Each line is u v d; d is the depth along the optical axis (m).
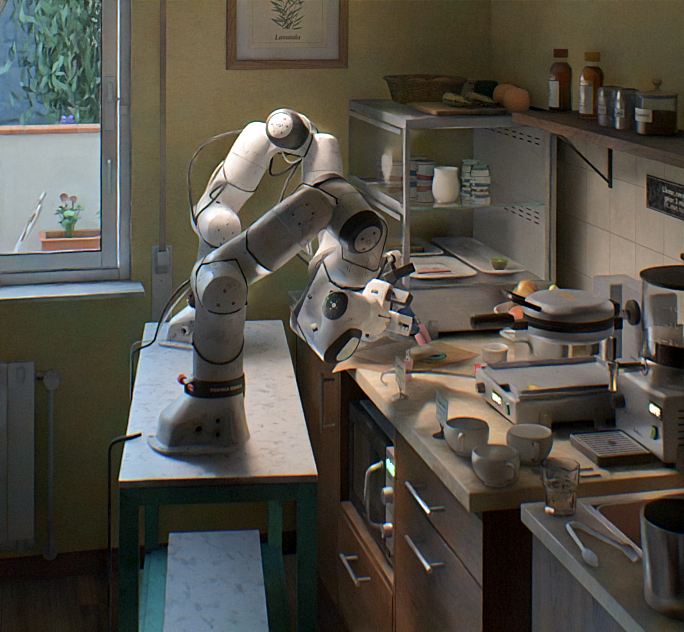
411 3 4.363
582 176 3.706
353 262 3.014
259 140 3.602
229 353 2.819
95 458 4.137
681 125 3.171
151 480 2.627
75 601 3.952
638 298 3.074
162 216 4.146
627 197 3.436
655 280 2.745
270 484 2.652
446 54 4.394
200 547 3.588
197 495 2.638
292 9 4.259
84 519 4.131
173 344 3.574
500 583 2.561
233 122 4.226
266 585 3.583
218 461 2.726
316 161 3.522
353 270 3.020
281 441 2.846
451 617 2.735
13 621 3.825
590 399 2.927
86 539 4.133
